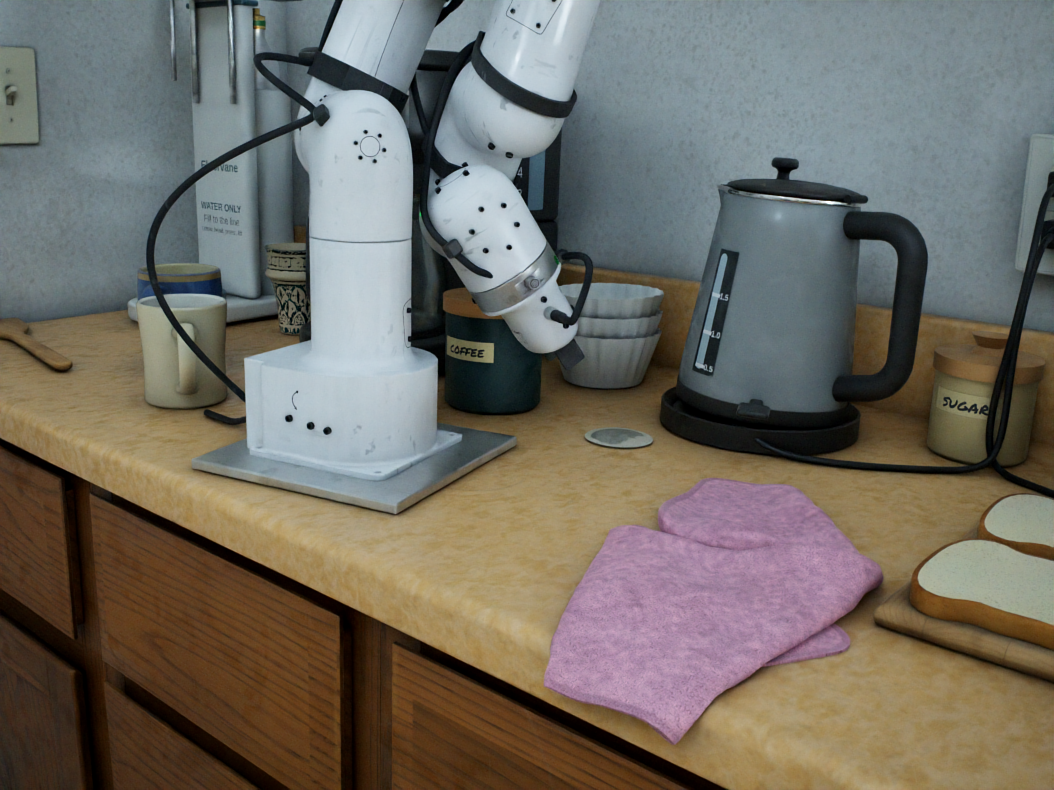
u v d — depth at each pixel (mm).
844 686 545
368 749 767
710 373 938
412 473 816
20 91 1321
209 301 1046
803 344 907
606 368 1106
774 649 561
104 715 1053
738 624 583
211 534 794
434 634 644
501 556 691
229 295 1449
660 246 1236
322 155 784
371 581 676
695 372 955
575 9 802
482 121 818
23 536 1058
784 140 1113
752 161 1141
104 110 1418
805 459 894
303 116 855
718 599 602
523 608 620
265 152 1414
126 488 869
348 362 817
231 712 846
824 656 574
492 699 647
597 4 822
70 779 1089
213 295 1045
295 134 877
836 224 897
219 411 1000
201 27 1381
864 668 563
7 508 1073
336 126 776
